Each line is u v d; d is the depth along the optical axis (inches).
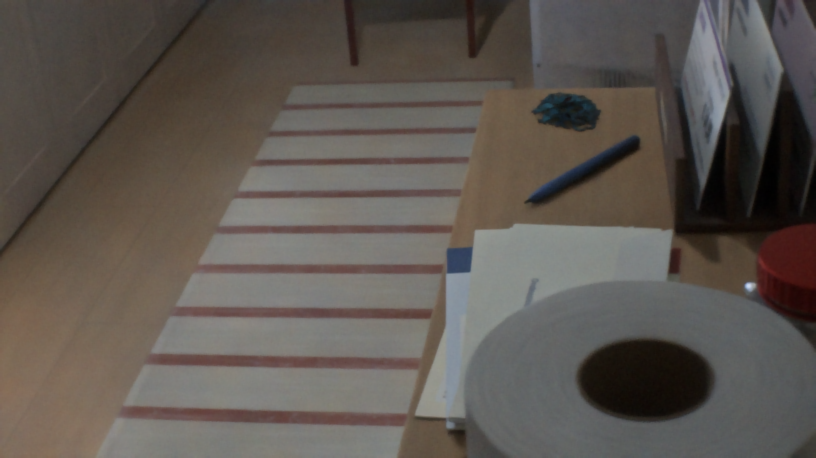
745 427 14.35
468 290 34.72
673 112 38.22
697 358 15.71
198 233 108.79
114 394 89.08
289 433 83.34
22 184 112.27
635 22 104.23
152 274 103.37
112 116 133.01
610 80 114.58
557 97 44.64
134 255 106.40
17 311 100.04
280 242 105.81
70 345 95.08
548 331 16.40
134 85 138.42
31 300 101.36
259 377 89.19
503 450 14.43
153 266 104.50
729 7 82.18
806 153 36.19
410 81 133.48
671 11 102.75
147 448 83.09
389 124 124.44
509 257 35.27
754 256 35.20
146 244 107.89
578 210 38.38
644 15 103.68
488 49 140.16
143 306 99.14
